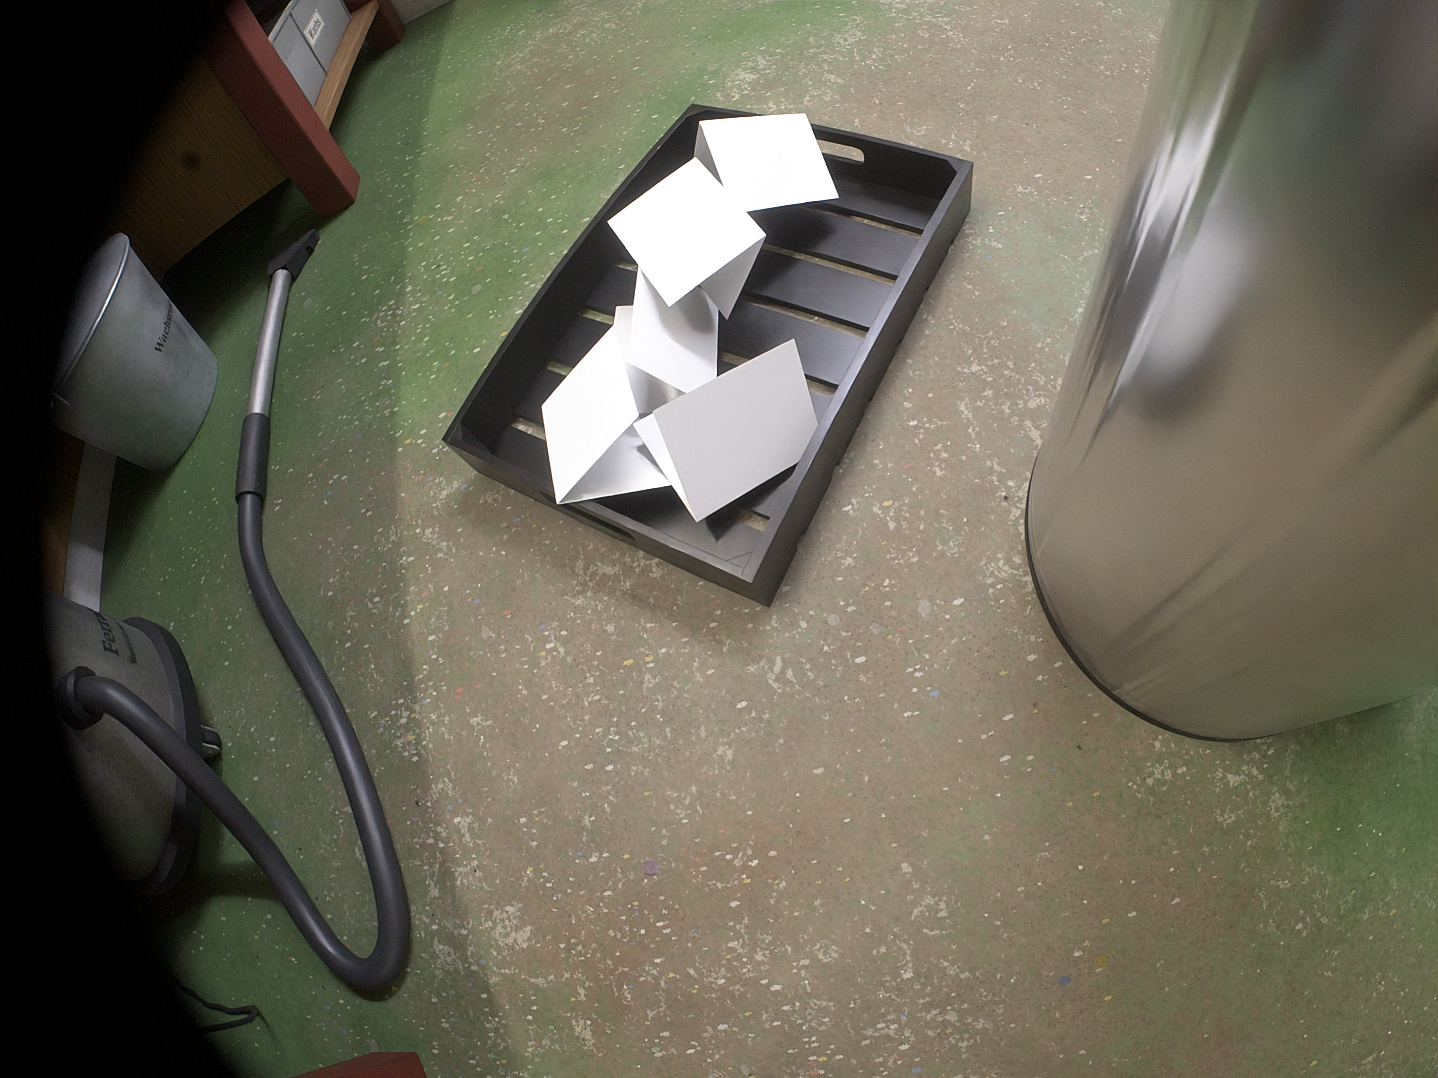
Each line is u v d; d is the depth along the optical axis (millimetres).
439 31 1001
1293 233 176
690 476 569
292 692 587
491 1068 467
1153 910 511
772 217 735
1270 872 513
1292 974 480
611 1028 487
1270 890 508
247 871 518
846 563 616
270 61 565
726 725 574
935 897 524
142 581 637
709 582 614
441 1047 471
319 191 773
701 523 622
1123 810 540
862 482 639
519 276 742
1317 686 340
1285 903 503
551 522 638
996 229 731
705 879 533
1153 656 443
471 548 632
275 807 545
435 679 591
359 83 972
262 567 609
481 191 801
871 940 514
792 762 563
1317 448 214
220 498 670
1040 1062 472
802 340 679
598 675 590
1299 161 159
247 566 599
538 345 665
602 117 833
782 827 546
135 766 410
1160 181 243
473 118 867
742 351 678
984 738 565
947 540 619
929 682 581
